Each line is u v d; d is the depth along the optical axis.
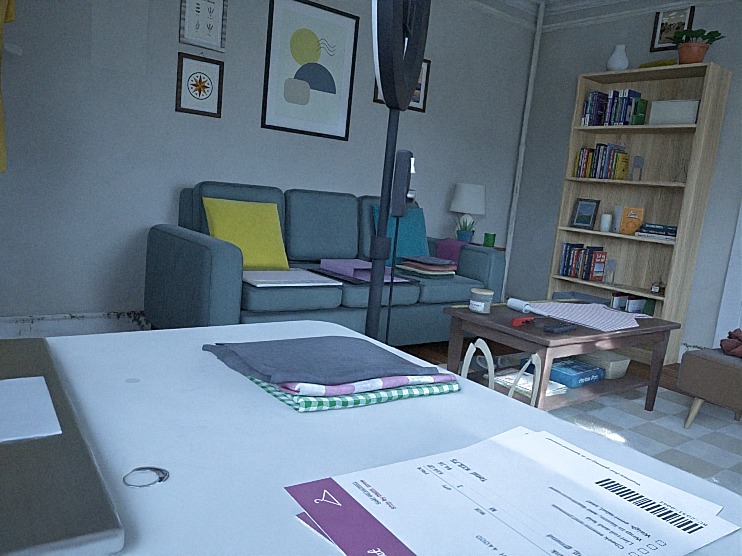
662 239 3.637
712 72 3.398
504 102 4.570
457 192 4.213
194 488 0.321
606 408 2.776
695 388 2.521
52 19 2.680
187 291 2.571
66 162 2.821
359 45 3.685
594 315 2.683
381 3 0.864
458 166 4.398
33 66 2.669
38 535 0.246
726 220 3.602
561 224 4.186
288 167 3.543
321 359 0.533
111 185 2.961
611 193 4.142
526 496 0.345
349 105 3.701
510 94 4.594
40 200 2.784
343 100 3.679
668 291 3.575
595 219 4.094
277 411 0.438
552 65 4.543
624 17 4.068
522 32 4.547
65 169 2.824
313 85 3.534
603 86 4.176
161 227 2.931
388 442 0.404
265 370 0.459
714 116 3.511
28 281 2.816
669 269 3.837
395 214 1.073
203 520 0.292
